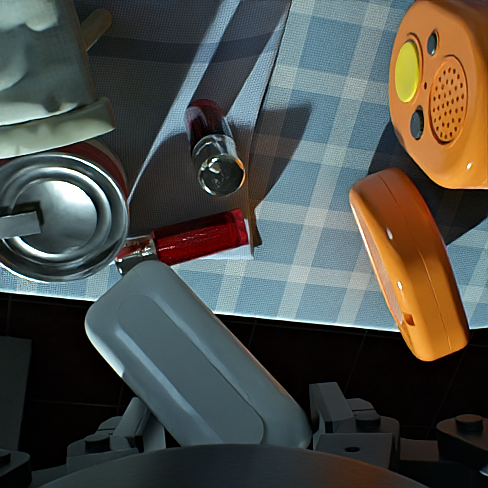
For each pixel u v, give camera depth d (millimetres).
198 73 449
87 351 1619
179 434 170
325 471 59
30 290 508
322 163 491
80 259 456
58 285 509
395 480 61
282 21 441
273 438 168
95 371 1647
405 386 1794
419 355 474
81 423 1714
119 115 456
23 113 281
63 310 1560
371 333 1701
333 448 122
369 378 1766
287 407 170
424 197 514
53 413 1689
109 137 462
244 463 59
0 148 290
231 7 434
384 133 487
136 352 174
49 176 427
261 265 523
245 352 175
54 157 422
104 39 433
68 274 461
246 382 170
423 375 1785
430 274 432
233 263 519
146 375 172
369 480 59
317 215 510
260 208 501
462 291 558
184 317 175
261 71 454
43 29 272
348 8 444
